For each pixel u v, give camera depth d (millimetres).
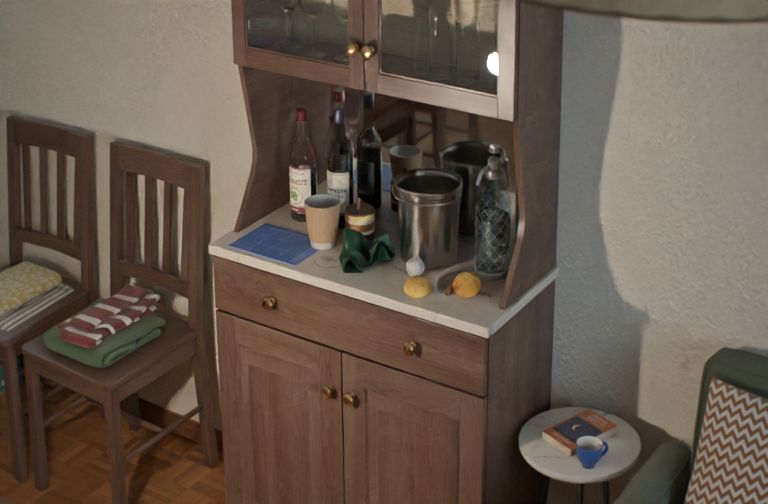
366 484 3789
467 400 3499
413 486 3689
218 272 3881
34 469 4476
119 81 4485
